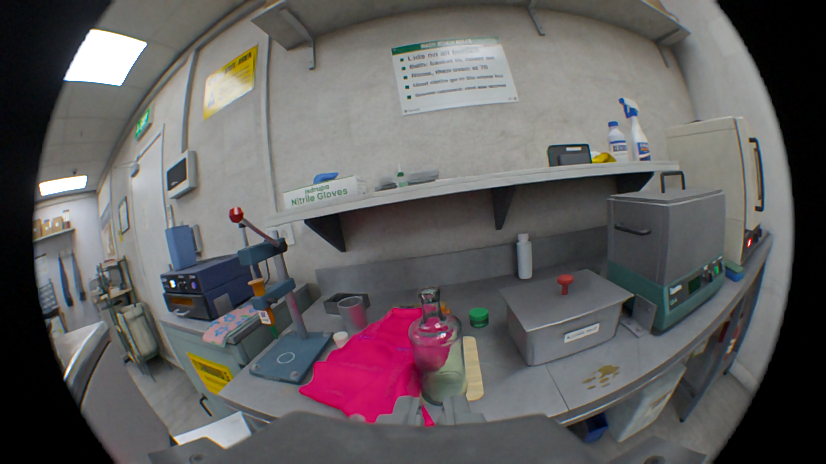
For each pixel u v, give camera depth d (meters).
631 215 0.347
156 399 0.720
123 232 1.123
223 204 0.901
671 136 0.448
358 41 0.731
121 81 0.440
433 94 0.743
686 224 0.230
